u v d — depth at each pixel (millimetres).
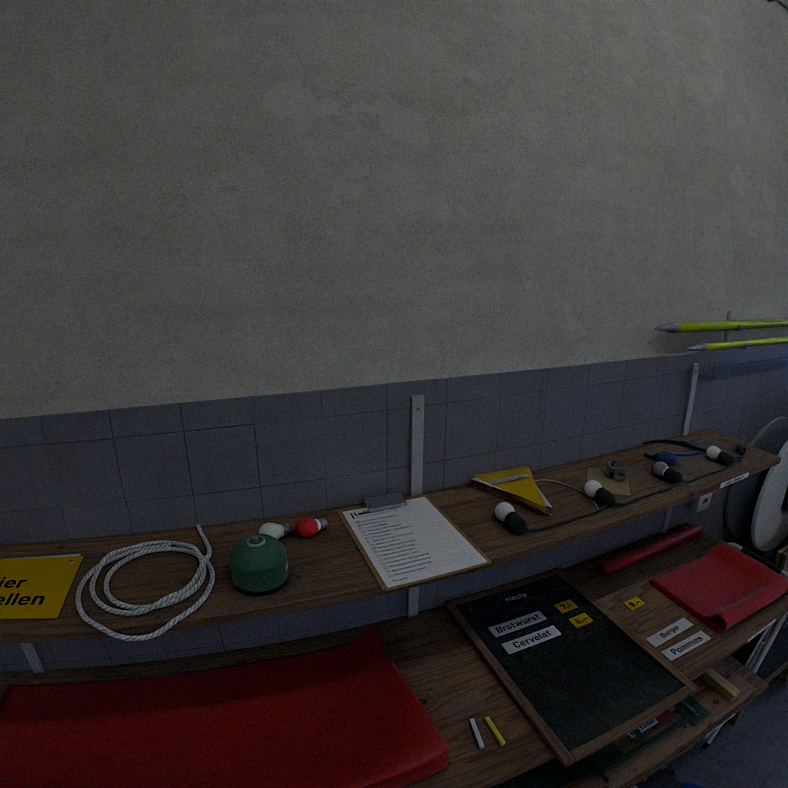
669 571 1380
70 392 883
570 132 1121
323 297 1018
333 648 1154
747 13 1255
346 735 859
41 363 850
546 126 1095
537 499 1102
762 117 1374
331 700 974
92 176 805
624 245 1259
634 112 1174
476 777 783
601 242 1229
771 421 1735
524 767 796
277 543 847
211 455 1007
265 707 952
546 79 1065
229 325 966
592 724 871
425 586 1289
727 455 1257
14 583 756
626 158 1198
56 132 759
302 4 847
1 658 926
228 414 999
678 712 1212
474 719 930
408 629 1233
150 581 824
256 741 857
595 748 804
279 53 862
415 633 1217
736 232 1428
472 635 1182
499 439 1249
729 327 1438
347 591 829
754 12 1267
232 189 903
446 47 968
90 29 726
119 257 860
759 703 1709
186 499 1009
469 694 1003
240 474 1038
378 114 960
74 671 987
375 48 920
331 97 920
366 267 1034
